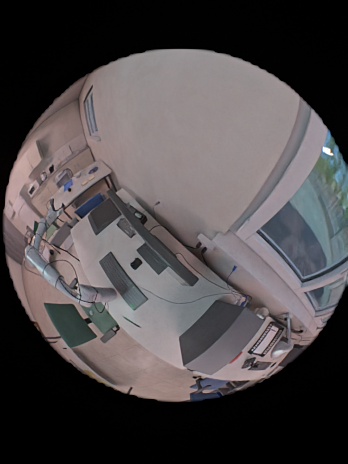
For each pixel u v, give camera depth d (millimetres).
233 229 520
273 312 553
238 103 124
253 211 373
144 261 717
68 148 1423
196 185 452
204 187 428
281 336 302
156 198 820
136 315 521
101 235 781
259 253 439
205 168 361
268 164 195
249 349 333
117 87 190
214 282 670
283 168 192
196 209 562
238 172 282
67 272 1112
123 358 556
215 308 497
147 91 202
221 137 239
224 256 645
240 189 315
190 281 286
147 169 642
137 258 706
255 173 242
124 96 256
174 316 543
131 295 576
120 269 651
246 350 334
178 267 305
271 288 383
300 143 94
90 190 2072
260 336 388
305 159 105
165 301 593
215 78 80
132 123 412
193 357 201
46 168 1094
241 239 516
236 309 337
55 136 740
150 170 626
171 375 447
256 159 213
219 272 859
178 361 334
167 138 369
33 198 877
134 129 442
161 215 976
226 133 219
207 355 196
